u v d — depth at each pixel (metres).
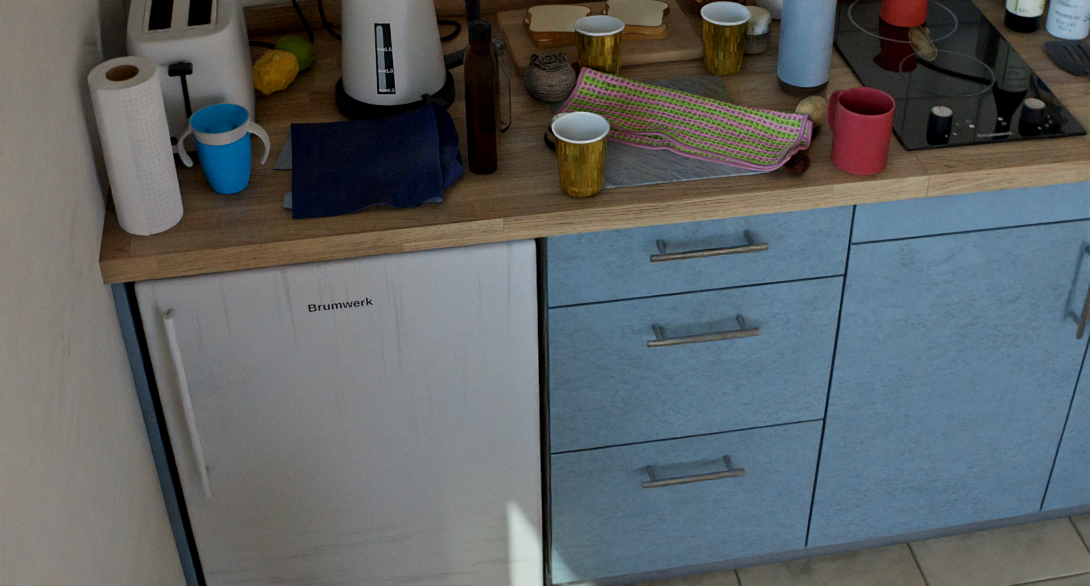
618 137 2.096
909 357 2.287
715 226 2.066
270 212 1.970
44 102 1.638
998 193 2.114
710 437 2.321
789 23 2.134
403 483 2.234
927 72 2.246
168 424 2.091
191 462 2.139
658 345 2.126
